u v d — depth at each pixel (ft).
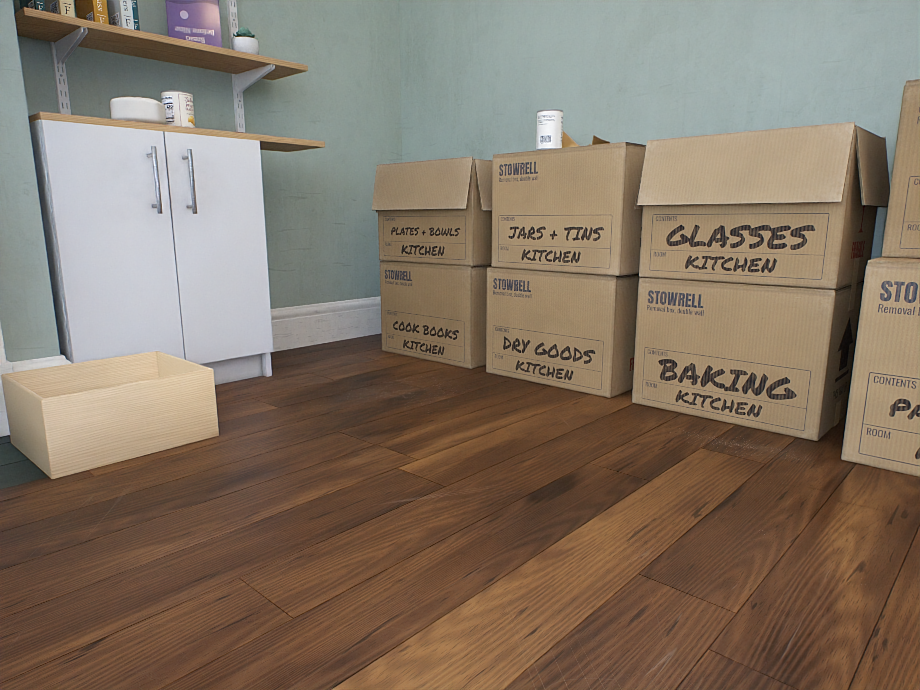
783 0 5.509
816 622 2.567
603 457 4.347
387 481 3.955
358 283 8.745
